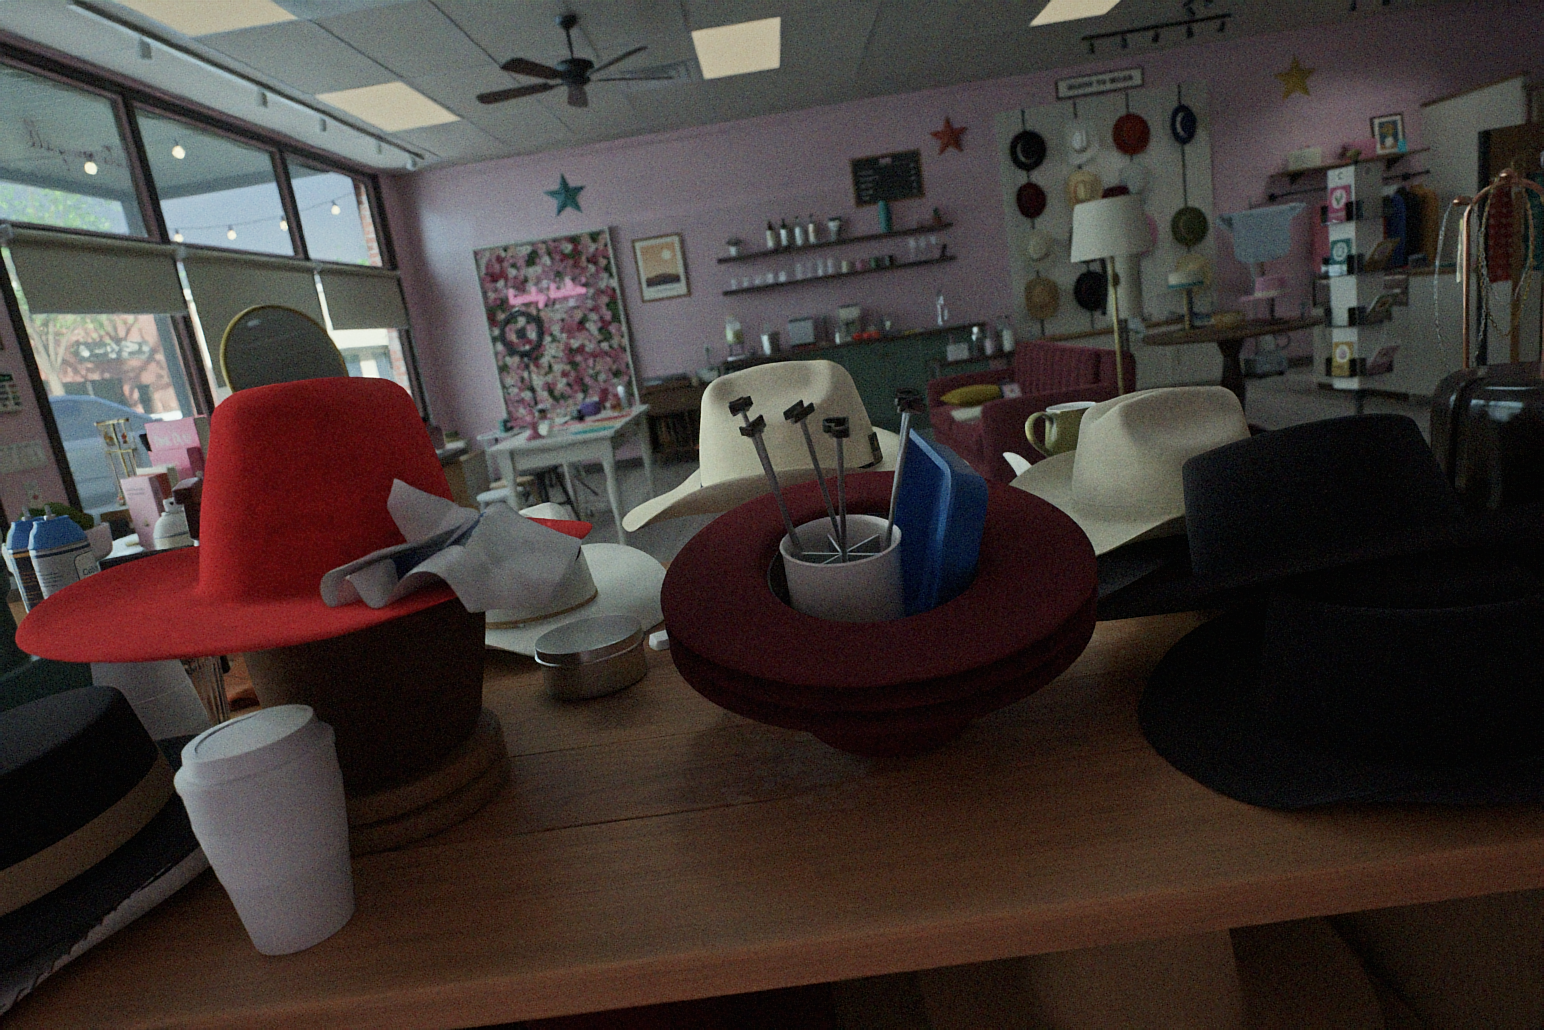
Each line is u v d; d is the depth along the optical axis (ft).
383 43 16.801
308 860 1.857
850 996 2.839
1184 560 2.939
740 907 1.816
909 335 27.265
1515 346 13.005
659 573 4.118
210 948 1.947
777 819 2.115
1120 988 2.310
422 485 2.284
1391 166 27.965
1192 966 2.284
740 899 1.842
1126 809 1.941
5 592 2.902
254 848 1.795
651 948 1.734
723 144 28.091
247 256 19.383
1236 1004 2.384
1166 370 28.014
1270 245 27.568
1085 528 3.270
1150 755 2.137
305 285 21.928
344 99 19.743
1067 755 2.196
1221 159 28.172
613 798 2.329
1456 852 1.657
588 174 28.279
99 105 20.544
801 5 18.348
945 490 2.550
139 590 2.237
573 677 2.987
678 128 27.885
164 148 24.524
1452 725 1.870
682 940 1.744
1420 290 20.127
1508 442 2.565
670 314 29.147
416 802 2.246
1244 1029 2.379
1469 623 1.842
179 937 2.006
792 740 2.496
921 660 1.916
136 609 2.051
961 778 2.168
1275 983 2.519
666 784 2.360
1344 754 1.973
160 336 29.374
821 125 27.978
